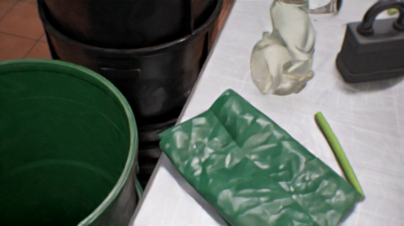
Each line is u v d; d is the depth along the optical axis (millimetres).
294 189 396
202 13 653
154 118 721
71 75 571
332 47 528
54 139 652
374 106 471
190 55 663
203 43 672
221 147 414
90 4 580
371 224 387
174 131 413
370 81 493
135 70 639
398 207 397
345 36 481
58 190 715
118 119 558
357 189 400
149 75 652
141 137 731
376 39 458
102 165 658
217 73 501
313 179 396
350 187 391
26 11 2018
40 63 572
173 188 408
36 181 694
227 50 524
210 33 677
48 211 740
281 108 469
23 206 711
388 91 484
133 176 498
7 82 583
